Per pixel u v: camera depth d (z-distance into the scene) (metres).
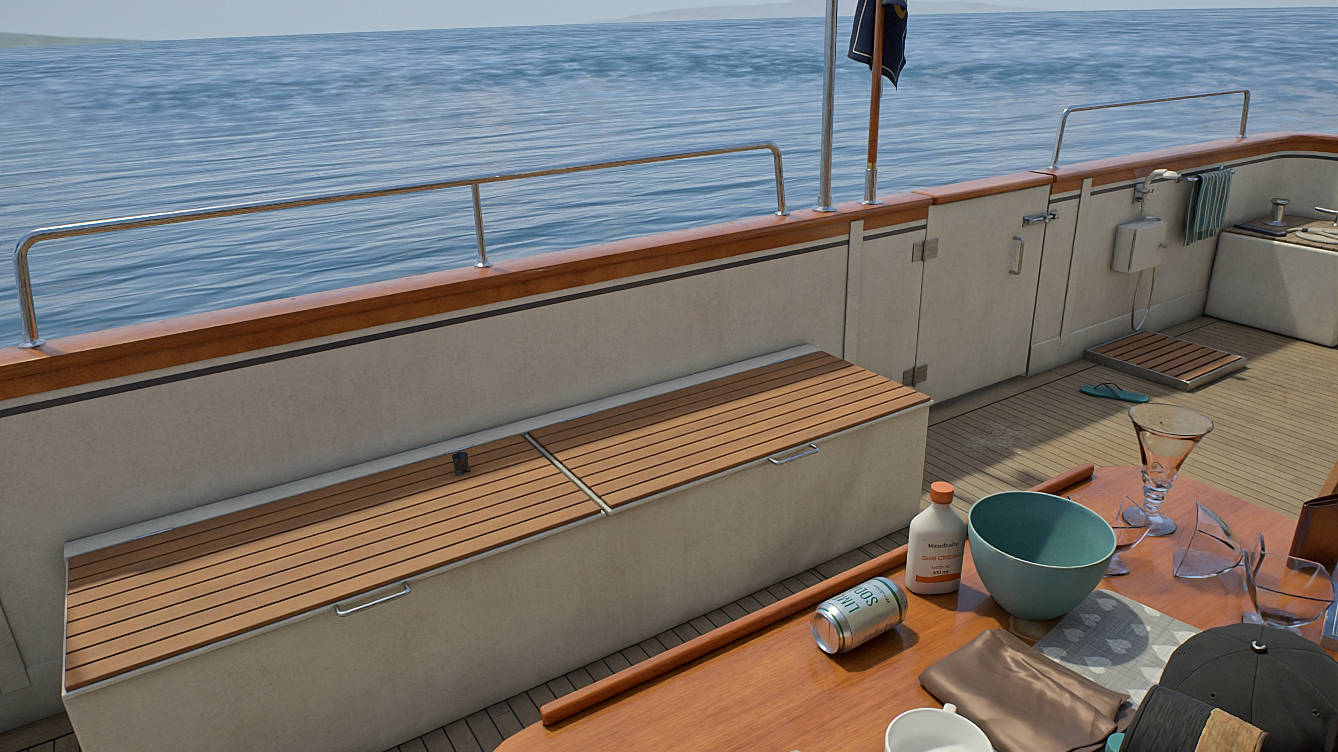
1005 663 1.041
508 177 2.336
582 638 2.131
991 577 1.118
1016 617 1.153
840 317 3.064
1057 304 3.751
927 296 3.278
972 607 1.176
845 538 2.560
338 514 2.032
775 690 1.042
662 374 2.721
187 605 1.719
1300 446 3.119
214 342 1.995
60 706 2.050
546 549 1.990
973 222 3.291
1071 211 3.603
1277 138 4.323
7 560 1.902
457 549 1.882
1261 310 4.218
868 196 3.013
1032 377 3.782
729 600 2.373
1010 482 2.949
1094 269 3.823
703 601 2.319
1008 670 1.031
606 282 2.511
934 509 1.169
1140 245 3.789
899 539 2.650
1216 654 0.907
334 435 2.218
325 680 1.789
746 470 2.255
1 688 1.965
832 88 2.775
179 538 1.956
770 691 1.041
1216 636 0.931
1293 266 4.053
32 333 1.864
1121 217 3.814
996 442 3.226
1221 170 4.036
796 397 2.581
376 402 2.252
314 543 1.919
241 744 1.731
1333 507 1.188
